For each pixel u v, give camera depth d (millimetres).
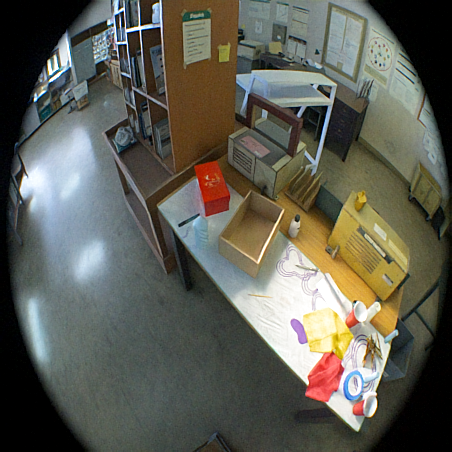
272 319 841
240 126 1760
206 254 1005
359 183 2694
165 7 660
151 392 1281
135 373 1344
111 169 2671
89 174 2633
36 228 2035
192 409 1246
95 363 1318
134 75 1203
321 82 1698
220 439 1019
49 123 4299
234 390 1343
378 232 802
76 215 2188
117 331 1511
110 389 1227
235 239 1052
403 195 2684
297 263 990
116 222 2146
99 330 1486
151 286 1771
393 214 2395
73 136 3422
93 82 5767
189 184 1263
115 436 1013
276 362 1459
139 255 1936
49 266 1748
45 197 2387
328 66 3175
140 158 1494
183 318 1637
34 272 1664
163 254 1680
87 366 1284
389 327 773
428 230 2268
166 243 1800
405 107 2262
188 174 1349
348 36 2503
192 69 982
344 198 2482
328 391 649
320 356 743
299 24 3127
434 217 2238
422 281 1761
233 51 1104
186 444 1087
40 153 3255
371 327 788
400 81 2114
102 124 3539
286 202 1210
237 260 940
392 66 2109
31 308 1412
